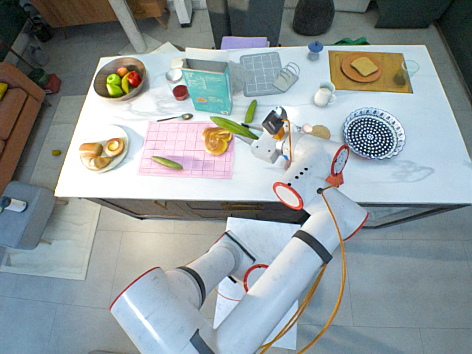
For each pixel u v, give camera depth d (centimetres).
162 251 179.2
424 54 114.4
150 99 119.5
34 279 179.8
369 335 145.9
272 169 98.8
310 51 119.3
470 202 85.8
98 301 169.5
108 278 175.2
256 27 175.3
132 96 118.5
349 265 162.9
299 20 239.4
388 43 236.2
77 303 170.2
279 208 128.3
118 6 211.4
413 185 90.4
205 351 34.8
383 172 93.6
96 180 104.9
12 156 201.7
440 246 161.0
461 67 212.7
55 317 167.7
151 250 180.2
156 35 273.8
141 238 184.5
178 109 115.3
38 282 178.6
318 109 107.7
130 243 183.8
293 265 40.5
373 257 163.2
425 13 220.3
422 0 209.6
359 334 146.7
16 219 161.7
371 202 90.4
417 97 105.3
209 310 160.9
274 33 196.5
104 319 164.5
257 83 116.4
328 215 43.9
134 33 240.0
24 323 167.9
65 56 277.4
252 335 36.5
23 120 211.6
